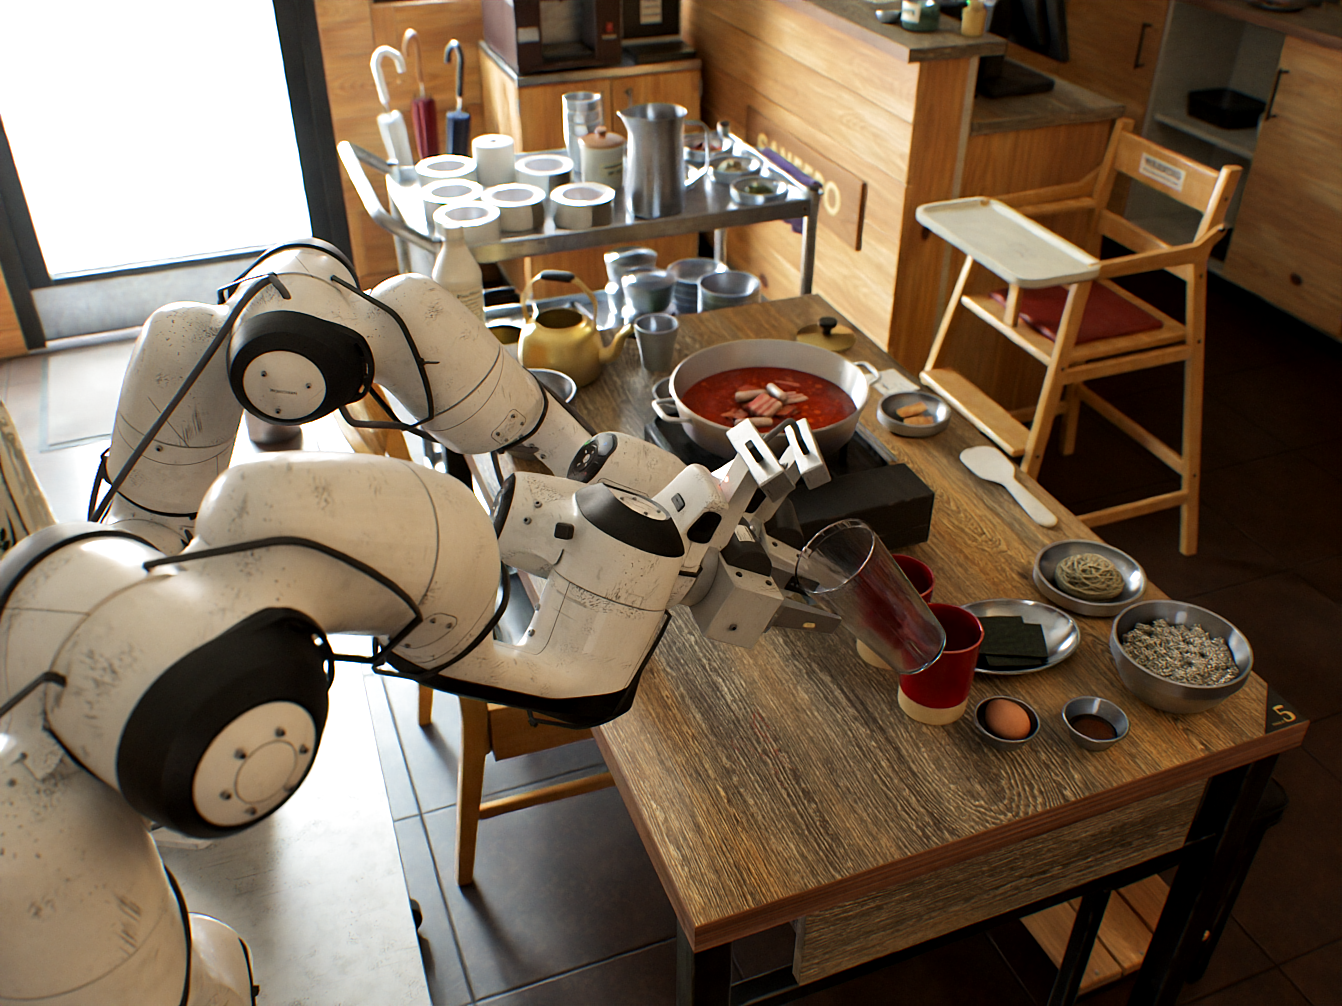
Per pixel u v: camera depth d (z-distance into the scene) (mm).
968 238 2416
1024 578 1542
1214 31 3942
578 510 939
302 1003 1193
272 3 3370
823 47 2854
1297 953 1910
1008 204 2586
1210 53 3984
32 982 606
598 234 2133
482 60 3578
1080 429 3254
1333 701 2386
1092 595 1493
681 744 1301
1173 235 4137
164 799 559
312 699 603
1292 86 3447
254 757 573
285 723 586
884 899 1214
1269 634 2555
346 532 653
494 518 988
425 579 701
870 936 1243
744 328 2131
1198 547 2812
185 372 1062
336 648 2511
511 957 1905
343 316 1057
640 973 1882
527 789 2195
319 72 3496
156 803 562
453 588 724
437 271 1877
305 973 1221
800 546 1287
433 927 1950
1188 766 1285
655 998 1846
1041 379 3110
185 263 3667
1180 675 1319
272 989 1205
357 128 3606
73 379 3456
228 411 1108
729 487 1044
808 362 1725
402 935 1259
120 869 618
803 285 2359
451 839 2099
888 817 1218
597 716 927
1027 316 2529
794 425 1214
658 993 1853
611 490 960
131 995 646
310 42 3443
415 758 2257
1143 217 4263
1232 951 1913
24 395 3394
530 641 933
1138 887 1854
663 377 1981
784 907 1145
